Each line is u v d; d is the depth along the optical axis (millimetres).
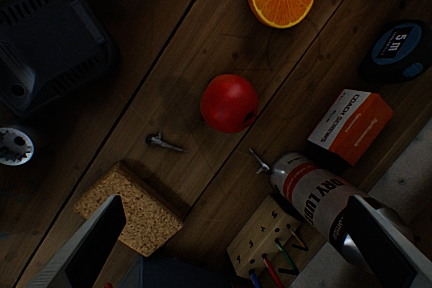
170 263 321
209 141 286
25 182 243
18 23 173
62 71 191
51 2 174
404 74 262
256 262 316
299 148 330
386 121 283
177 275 310
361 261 194
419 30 249
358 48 300
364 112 269
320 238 302
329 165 339
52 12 176
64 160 247
